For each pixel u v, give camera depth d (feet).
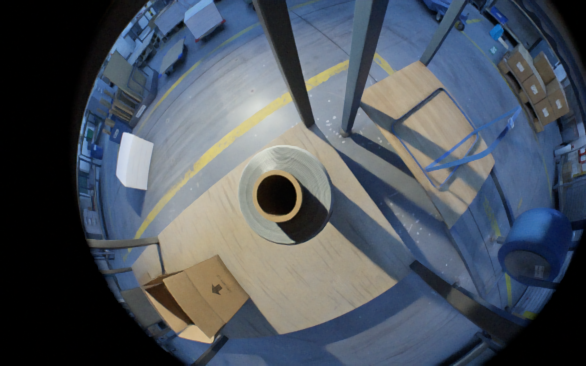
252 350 1.269
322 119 2.767
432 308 1.751
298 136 1.930
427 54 1.801
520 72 2.598
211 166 2.540
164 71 2.882
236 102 2.880
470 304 0.457
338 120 2.762
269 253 1.563
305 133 1.940
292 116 2.783
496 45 3.946
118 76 1.346
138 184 2.016
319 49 3.215
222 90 2.974
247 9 3.971
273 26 0.615
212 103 2.894
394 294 1.948
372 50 0.967
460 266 1.999
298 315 1.309
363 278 1.487
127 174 1.642
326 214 0.452
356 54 1.008
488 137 2.709
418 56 3.229
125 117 2.279
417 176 1.573
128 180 1.658
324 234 1.642
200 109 2.865
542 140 2.729
